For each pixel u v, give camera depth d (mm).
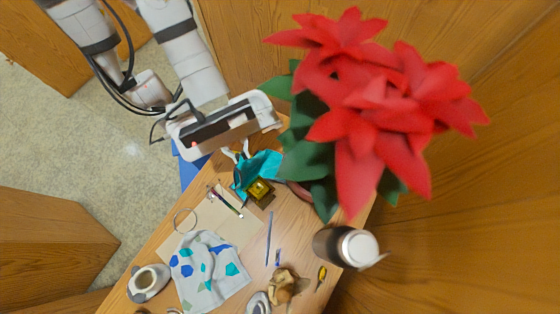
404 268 308
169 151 1284
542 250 143
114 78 451
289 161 277
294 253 492
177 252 473
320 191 371
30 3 1049
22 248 606
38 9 1093
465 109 199
